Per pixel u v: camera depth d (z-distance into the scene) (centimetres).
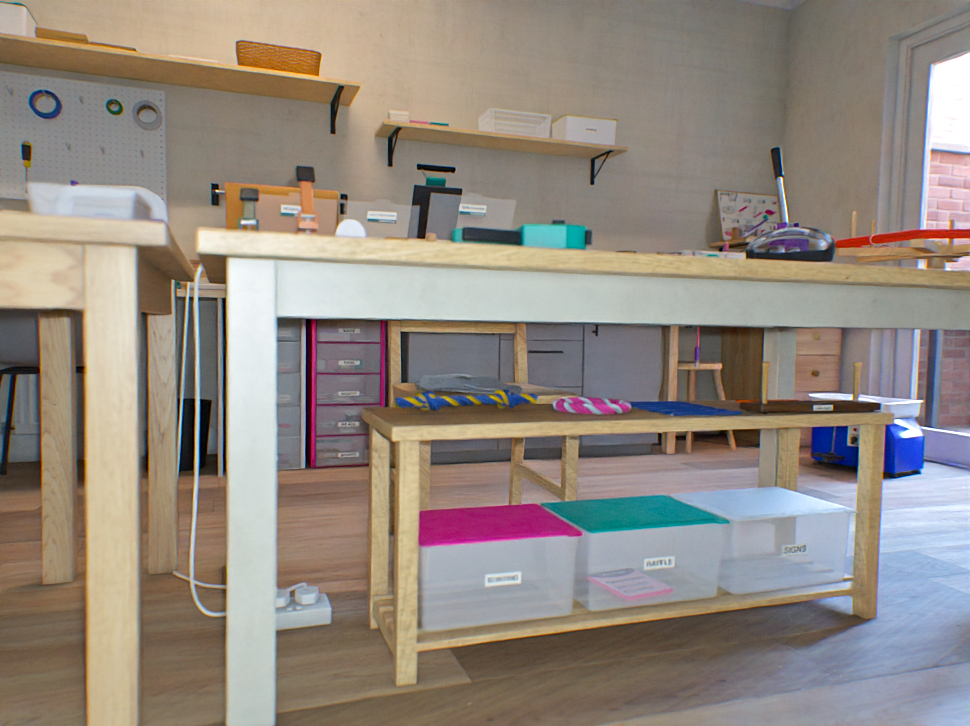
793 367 235.4
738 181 433.2
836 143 404.4
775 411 152.0
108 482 100.0
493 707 120.4
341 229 127.5
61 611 157.6
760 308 141.5
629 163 408.9
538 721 116.4
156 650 139.5
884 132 377.2
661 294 134.1
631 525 144.6
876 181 379.9
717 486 292.4
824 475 319.5
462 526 141.2
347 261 112.0
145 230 96.0
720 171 428.7
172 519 181.3
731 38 425.7
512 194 387.2
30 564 187.4
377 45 359.6
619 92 404.2
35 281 96.5
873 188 381.6
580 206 400.6
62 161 316.3
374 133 360.4
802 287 144.5
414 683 127.9
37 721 115.0
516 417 138.4
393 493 216.3
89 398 98.6
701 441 409.0
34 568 184.4
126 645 101.9
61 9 315.4
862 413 156.5
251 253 104.3
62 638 144.4
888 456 316.8
